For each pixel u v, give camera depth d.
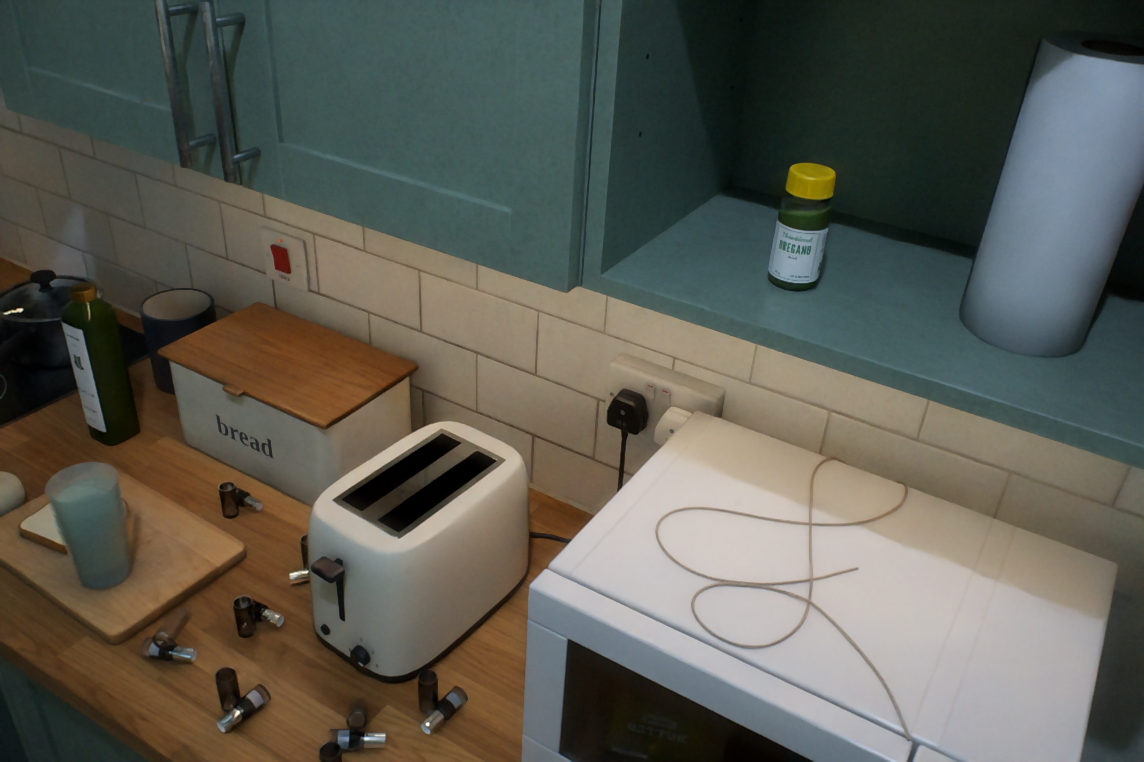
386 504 1.094
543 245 0.842
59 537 1.251
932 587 0.916
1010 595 0.912
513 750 1.056
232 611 1.202
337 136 0.925
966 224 0.946
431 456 1.215
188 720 1.065
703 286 0.841
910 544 0.966
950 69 0.894
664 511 0.988
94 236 1.772
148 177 1.613
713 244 0.918
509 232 0.856
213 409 1.397
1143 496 0.980
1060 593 0.919
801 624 0.863
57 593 1.187
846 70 0.943
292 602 1.221
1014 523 1.067
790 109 0.988
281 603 1.218
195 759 1.024
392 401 1.389
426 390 1.479
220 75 0.906
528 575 1.285
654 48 0.799
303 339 1.452
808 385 1.127
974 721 0.786
